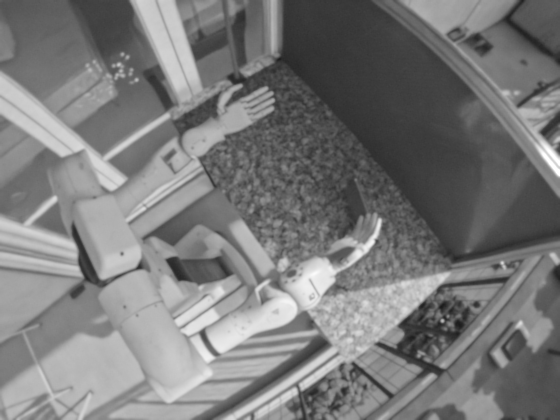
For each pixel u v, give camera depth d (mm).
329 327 922
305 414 985
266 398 1496
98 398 1552
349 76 880
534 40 2318
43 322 1665
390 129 876
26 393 1540
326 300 943
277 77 1158
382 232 998
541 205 511
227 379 1612
